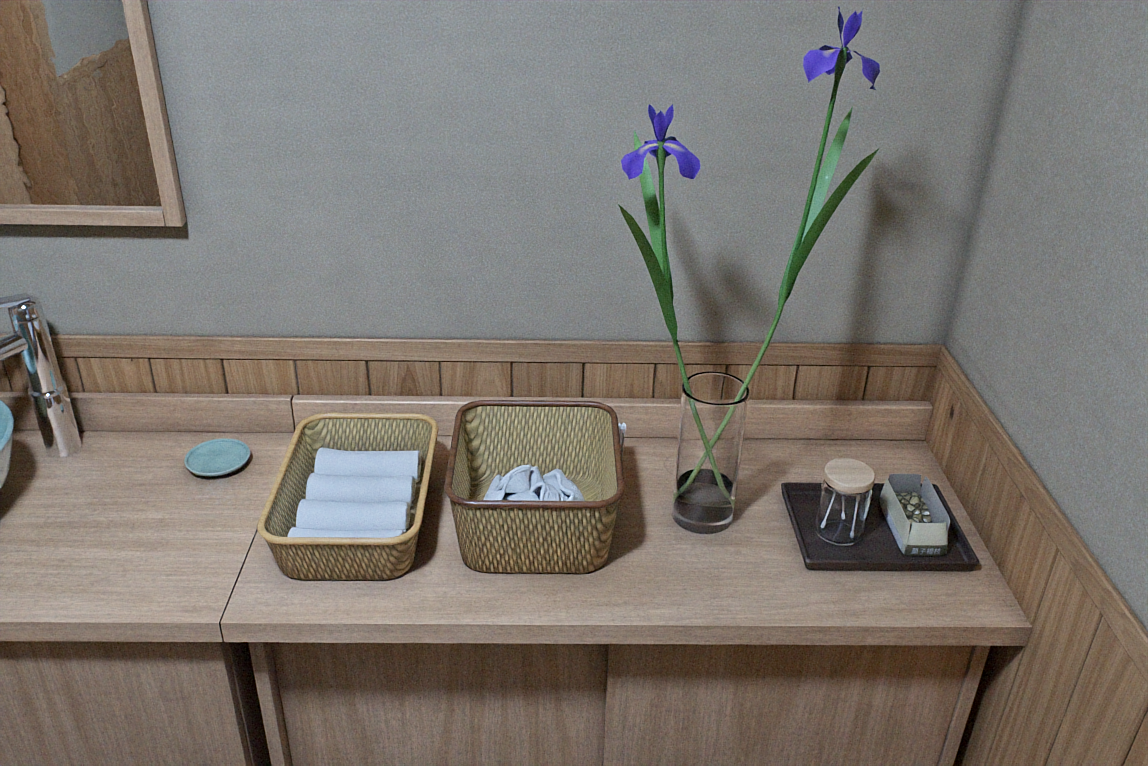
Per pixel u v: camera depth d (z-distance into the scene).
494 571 1.256
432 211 1.370
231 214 1.368
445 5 1.236
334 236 1.386
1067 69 1.140
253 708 1.357
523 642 1.200
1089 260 1.089
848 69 1.282
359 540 1.193
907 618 1.208
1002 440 1.276
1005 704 1.269
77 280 1.414
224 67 1.270
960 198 1.371
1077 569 1.093
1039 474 1.195
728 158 1.338
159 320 1.447
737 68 1.279
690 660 1.276
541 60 1.271
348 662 1.297
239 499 1.382
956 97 1.302
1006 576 1.266
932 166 1.348
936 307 1.454
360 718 1.350
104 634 1.184
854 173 1.057
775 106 1.304
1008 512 1.263
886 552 1.304
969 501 1.380
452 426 1.518
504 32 1.253
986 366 1.342
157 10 1.234
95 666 1.238
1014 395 1.261
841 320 1.462
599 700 1.339
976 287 1.376
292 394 1.506
